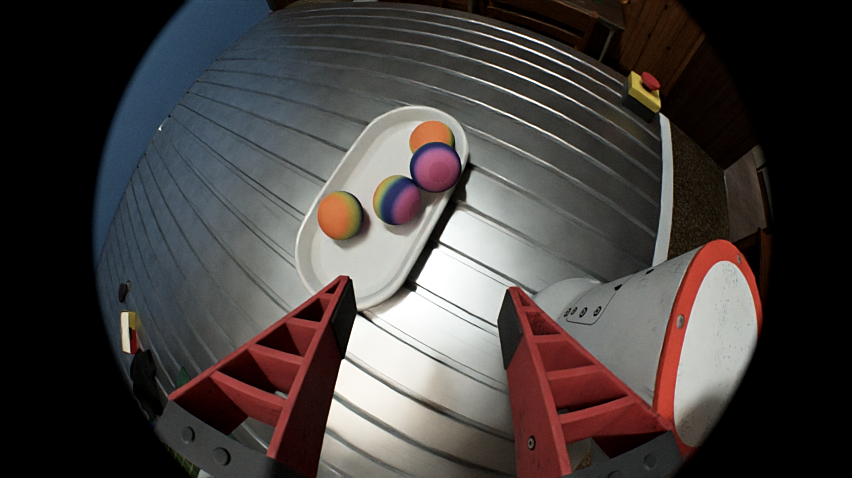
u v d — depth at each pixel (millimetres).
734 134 883
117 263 329
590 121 347
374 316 291
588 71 388
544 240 295
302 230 280
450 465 220
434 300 294
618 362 93
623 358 90
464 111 356
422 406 247
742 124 765
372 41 435
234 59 520
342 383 257
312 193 330
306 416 52
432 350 277
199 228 330
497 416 238
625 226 293
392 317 279
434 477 215
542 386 57
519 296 94
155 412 210
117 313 284
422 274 291
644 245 283
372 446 231
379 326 281
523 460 52
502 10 725
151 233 341
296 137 363
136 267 319
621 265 278
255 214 327
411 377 258
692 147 1285
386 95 375
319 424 59
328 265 288
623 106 359
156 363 253
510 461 216
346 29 467
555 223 300
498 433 241
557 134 339
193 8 323
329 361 73
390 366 262
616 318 112
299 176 340
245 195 339
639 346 81
